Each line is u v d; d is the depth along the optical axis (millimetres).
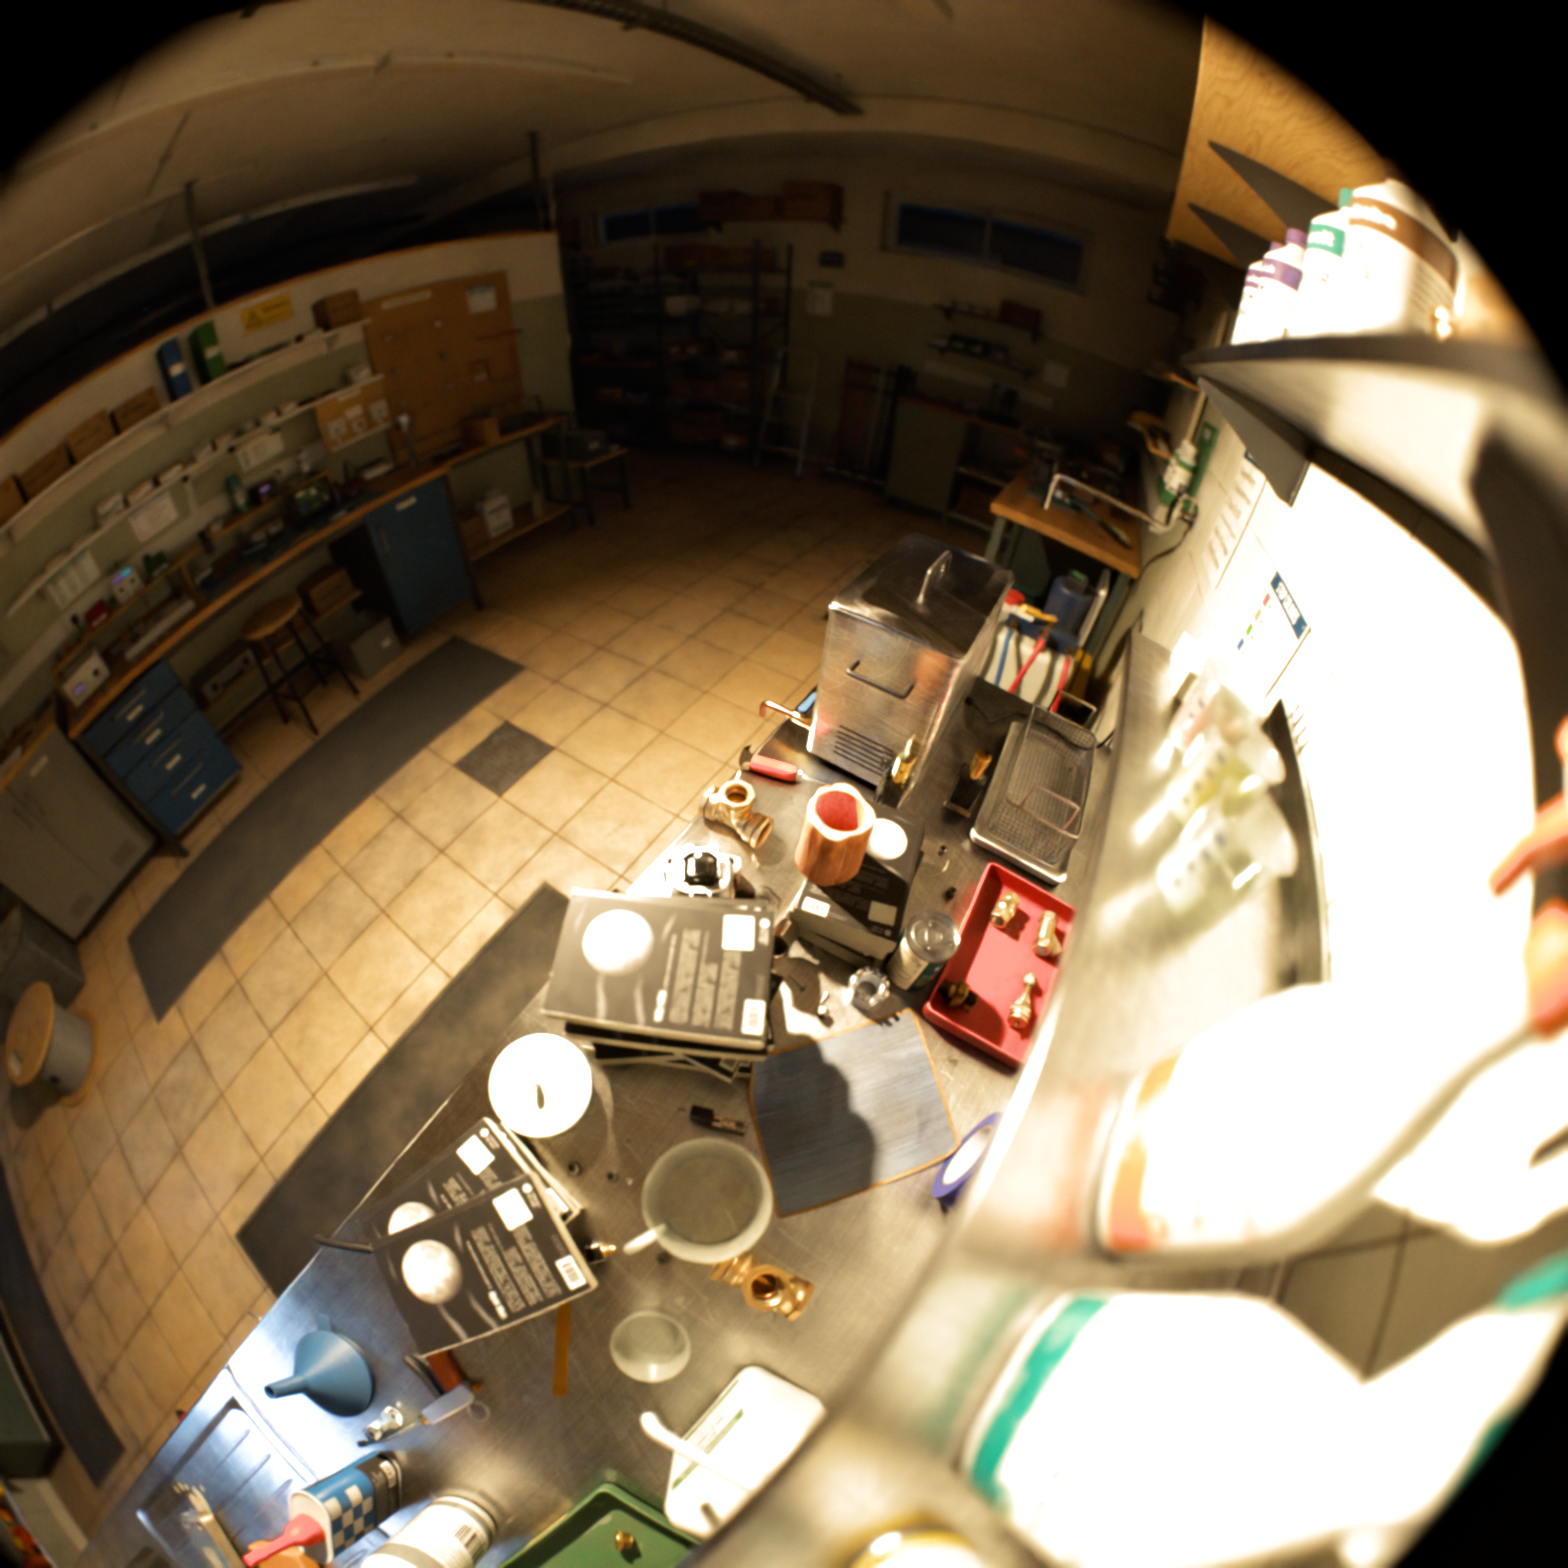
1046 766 902
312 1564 197
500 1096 580
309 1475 301
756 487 3726
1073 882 774
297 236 1704
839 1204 551
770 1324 477
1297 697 350
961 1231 195
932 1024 665
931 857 803
